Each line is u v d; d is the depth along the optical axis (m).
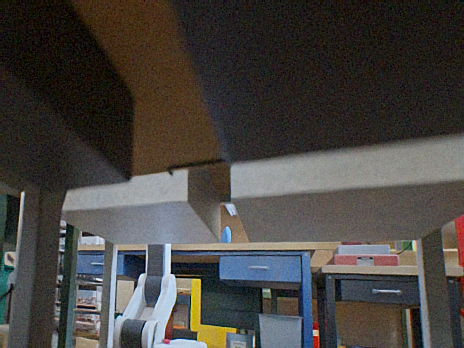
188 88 0.334
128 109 0.327
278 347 1.942
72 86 0.237
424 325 0.808
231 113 0.189
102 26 0.269
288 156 0.233
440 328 0.775
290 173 0.602
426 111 0.172
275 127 0.199
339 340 3.855
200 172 0.824
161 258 1.907
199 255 2.195
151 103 0.365
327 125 0.192
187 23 0.132
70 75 0.235
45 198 0.424
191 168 0.524
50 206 0.433
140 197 0.754
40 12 0.206
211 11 0.126
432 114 0.174
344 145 0.212
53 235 0.437
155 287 1.866
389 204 0.604
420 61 0.140
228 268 2.065
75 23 0.242
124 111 0.318
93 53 0.266
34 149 0.273
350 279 1.825
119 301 5.892
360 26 0.126
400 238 0.828
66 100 0.230
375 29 0.127
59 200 0.451
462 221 1.740
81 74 0.248
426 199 0.566
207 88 0.169
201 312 2.847
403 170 0.519
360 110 0.176
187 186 0.701
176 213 0.786
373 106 0.172
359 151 0.553
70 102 0.234
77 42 0.244
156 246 1.933
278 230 0.856
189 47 0.145
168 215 0.809
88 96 0.257
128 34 0.274
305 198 0.612
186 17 0.129
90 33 0.262
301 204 0.646
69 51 0.235
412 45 0.133
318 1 0.118
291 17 0.125
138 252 2.406
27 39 0.195
